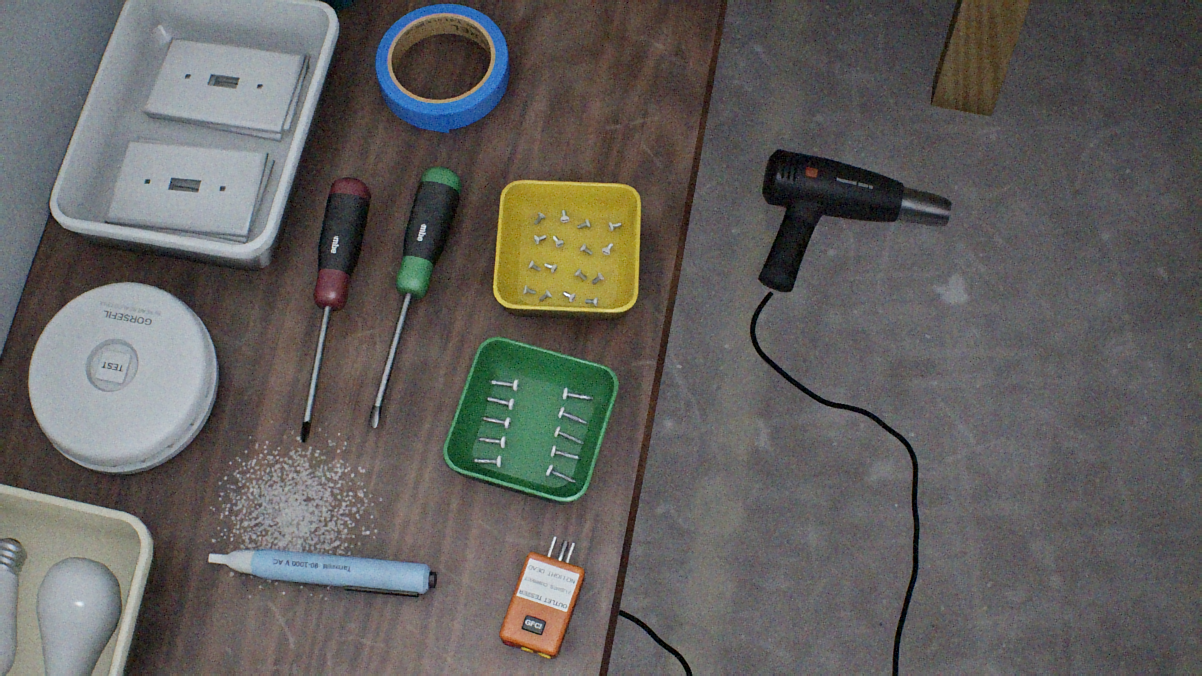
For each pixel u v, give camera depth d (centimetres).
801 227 182.5
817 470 175.6
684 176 104.8
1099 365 180.7
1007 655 167.2
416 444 97.3
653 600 169.7
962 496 174.4
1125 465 175.8
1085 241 187.2
